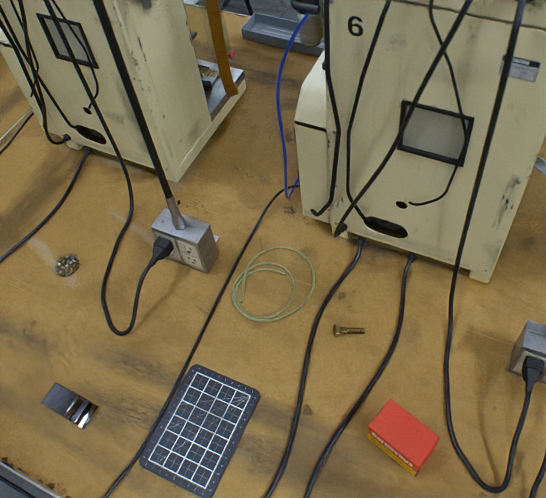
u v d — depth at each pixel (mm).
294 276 1069
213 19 964
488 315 996
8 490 1507
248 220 1161
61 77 1111
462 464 836
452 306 973
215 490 829
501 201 858
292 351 971
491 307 1006
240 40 1570
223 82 1096
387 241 1060
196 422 894
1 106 1439
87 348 990
